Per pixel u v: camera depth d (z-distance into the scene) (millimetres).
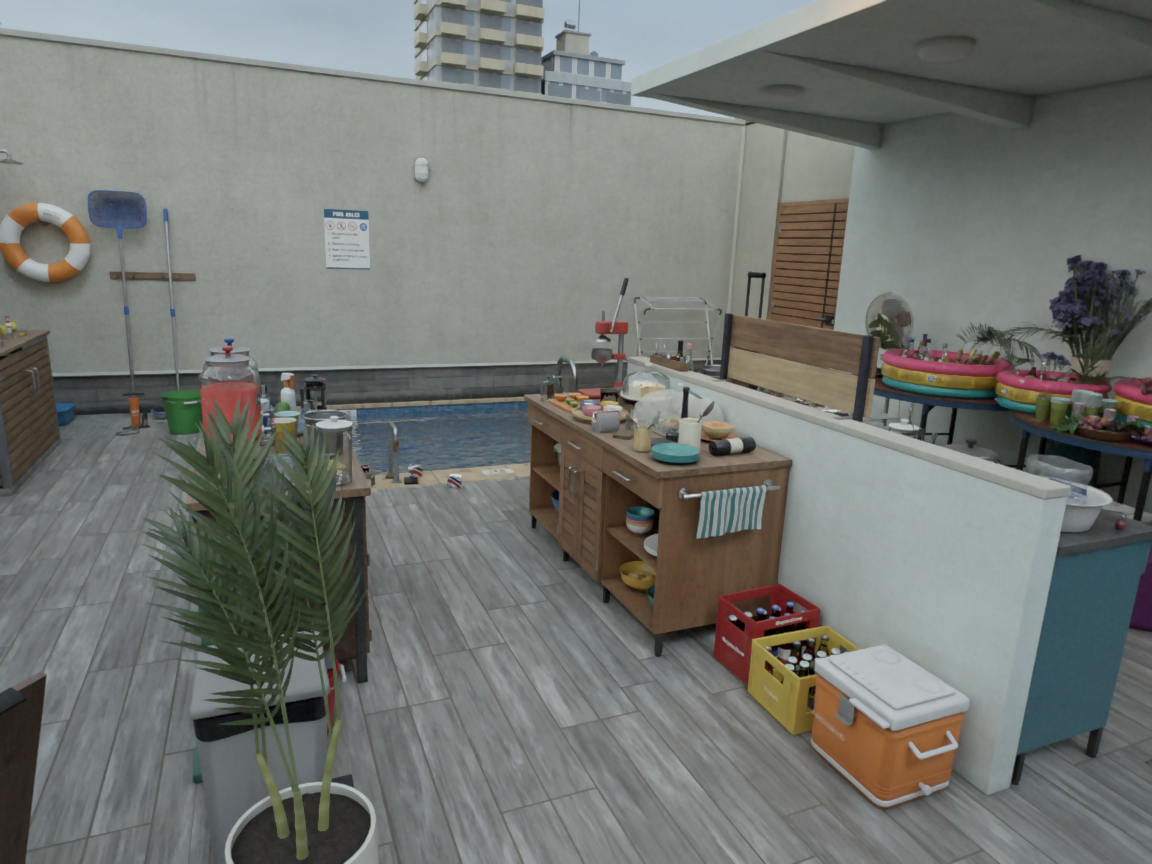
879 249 6724
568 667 2891
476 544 4048
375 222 7098
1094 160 4975
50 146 6003
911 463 2471
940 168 6083
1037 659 2227
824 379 3023
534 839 2043
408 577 3615
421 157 7127
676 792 2242
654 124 7971
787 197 7891
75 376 6455
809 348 3095
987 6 3511
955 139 5939
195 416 6062
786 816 2166
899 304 5905
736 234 8670
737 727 2563
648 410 3441
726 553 3012
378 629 3119
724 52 4669
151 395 6716
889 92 4943
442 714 2571
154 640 2968
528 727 2519
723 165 8404
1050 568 2141
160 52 6128
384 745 2401
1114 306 4912
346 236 7022
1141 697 2839
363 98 6814
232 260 6698
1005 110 5250
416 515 4445
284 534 1552
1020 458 4253
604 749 2423
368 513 4447
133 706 2549
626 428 3436
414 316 7443
